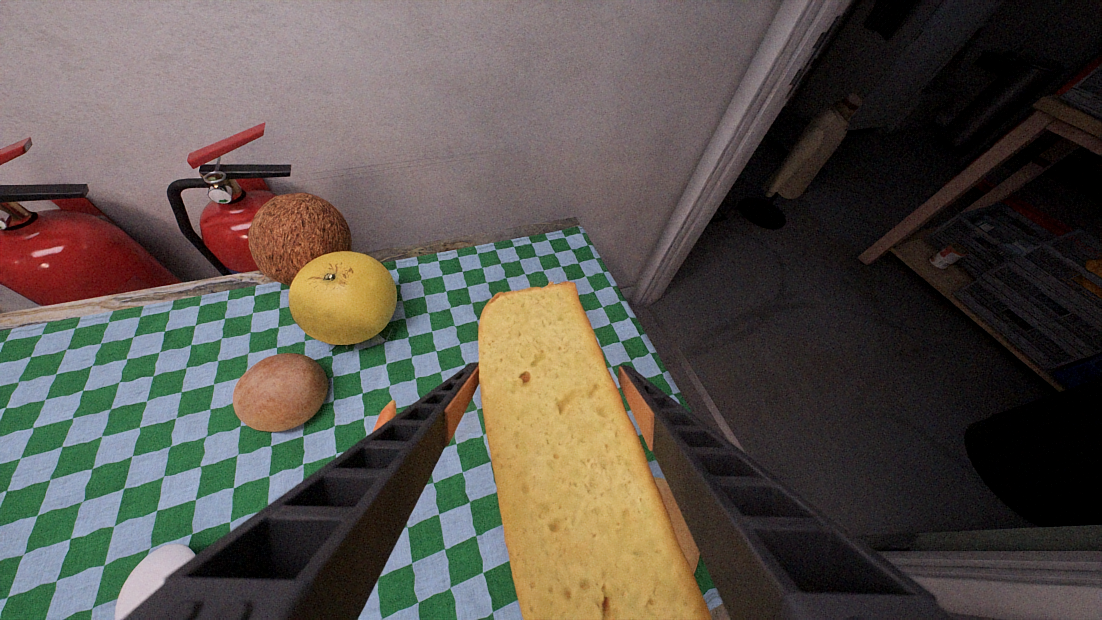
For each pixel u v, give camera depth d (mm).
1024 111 2402
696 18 703
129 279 574
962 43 2387
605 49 688
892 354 1582
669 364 1418
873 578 56
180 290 485
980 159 1441
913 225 1682
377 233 840
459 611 327
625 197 1051
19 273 488
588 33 654
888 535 957
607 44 682
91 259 526
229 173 529
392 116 648
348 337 418
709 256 1819
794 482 1205
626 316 544
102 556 320
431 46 584
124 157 557
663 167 1007
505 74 659
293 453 386
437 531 360
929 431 1379
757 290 1717
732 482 76
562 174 897
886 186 2448
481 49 613
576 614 107
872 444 1319
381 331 480
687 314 1579
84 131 516
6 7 409
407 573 338
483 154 774
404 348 473
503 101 698
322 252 455
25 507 334
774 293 1719
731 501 76
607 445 135
